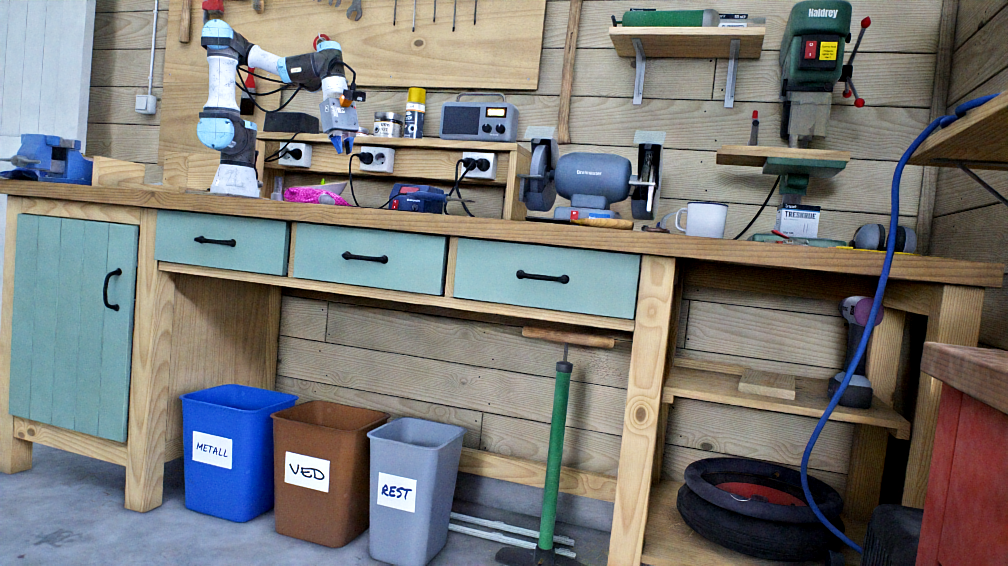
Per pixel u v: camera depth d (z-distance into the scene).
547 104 2.036
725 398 1.432
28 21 2.426
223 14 2.314
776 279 1.796
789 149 1.518
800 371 1.844
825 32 1.490
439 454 1.655
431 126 2.153
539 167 1.634
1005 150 0.970
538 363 2.070
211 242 1.656
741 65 1.865
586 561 1.813
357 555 1.720
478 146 1.926
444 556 1.763
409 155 2.042
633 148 1.963
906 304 1.498
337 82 1.660
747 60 1.860
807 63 1.488
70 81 2.365
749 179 1.869
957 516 0.426
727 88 1.872
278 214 1.615
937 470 0.474
